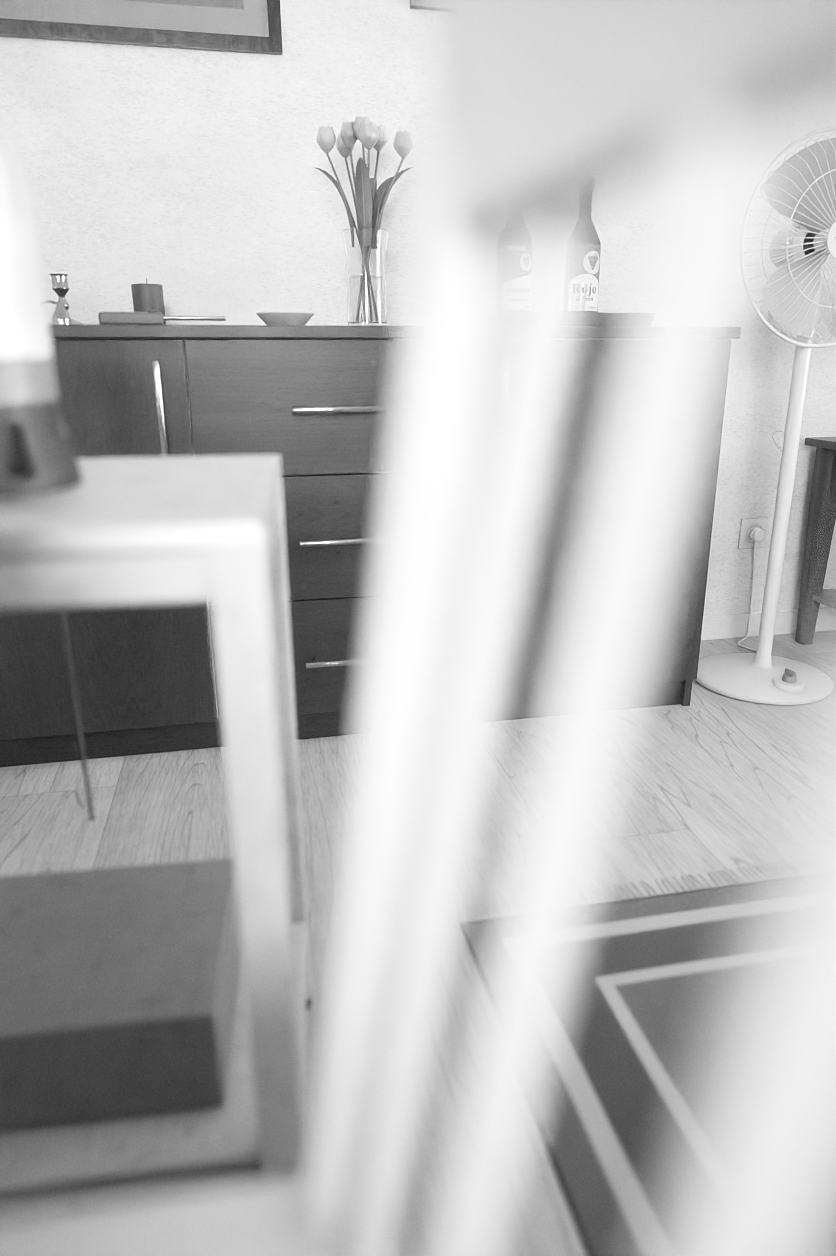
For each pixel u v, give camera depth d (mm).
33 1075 694
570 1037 994
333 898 1257
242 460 813
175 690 1654
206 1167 686
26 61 1661
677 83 121
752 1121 85
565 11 150
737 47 109
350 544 1595
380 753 260
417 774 262
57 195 1741
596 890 1274
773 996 83
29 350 607
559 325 186
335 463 1583
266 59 1744
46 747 1667
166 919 818
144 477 702
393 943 278
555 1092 920
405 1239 772
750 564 2352
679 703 1947
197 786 1585
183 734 1719
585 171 155
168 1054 706
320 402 1544
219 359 1486
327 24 1748
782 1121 83
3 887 868
